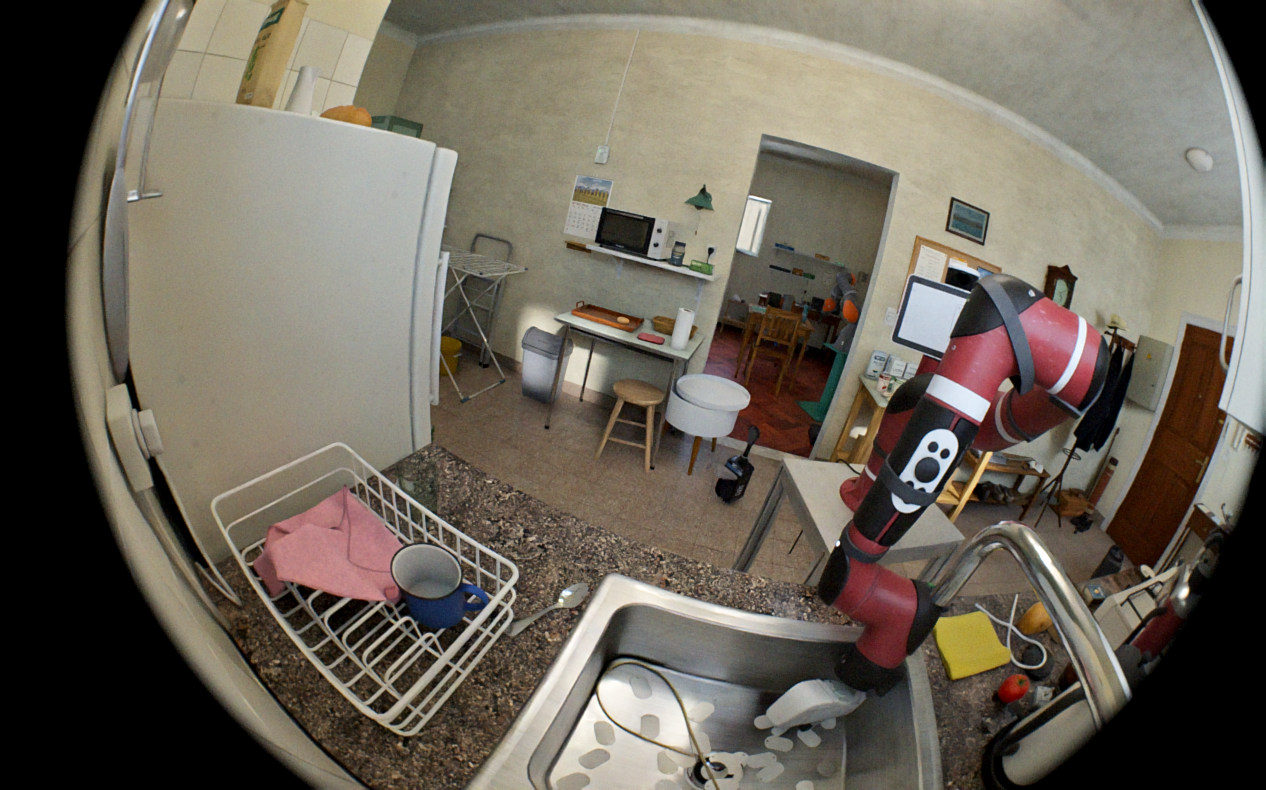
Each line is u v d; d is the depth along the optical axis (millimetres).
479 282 3049
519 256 2926
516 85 2772
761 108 2391
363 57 728
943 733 170
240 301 263
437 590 339
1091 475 1923
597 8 2414
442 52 2923
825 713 300
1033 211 1979
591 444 2352
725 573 545
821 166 5816
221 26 232
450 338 2749
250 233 263
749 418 3281
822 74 2258
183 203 151
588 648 351
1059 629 55
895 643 309
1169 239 1350
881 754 199
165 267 139
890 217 2309
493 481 632
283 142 275
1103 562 871
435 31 2858
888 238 2307
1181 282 1173
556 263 2856
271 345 321
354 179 411
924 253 2245
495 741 175
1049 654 214
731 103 2431
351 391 482
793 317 3824
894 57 2039
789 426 3268
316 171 342
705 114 2480
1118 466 1616
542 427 2383
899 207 2262
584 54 2613
